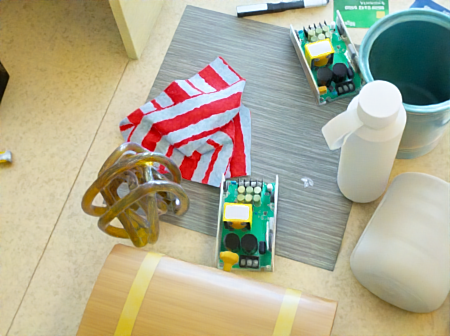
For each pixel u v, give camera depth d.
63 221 1.086
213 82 1.160
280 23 1.199
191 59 1.182
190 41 1.196
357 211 1.061
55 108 1.164
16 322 1.030
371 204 1.064
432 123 0.978
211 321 0.878
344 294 1.014
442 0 1.196
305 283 1.024
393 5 1.198
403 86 1.126
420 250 0.905
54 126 1.151
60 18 1.233
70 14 1.235
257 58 1.174
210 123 1.101
